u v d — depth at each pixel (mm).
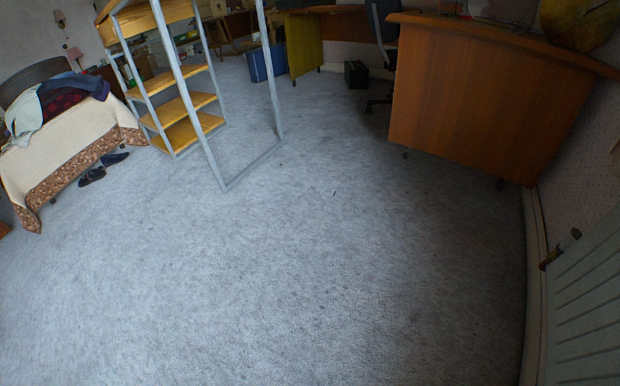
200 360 582
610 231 276
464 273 721
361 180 1112
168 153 1365
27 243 929
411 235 866
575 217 498
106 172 1398
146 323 659
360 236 887
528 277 648
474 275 708
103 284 763
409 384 503
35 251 884
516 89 585
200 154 1402
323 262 821
